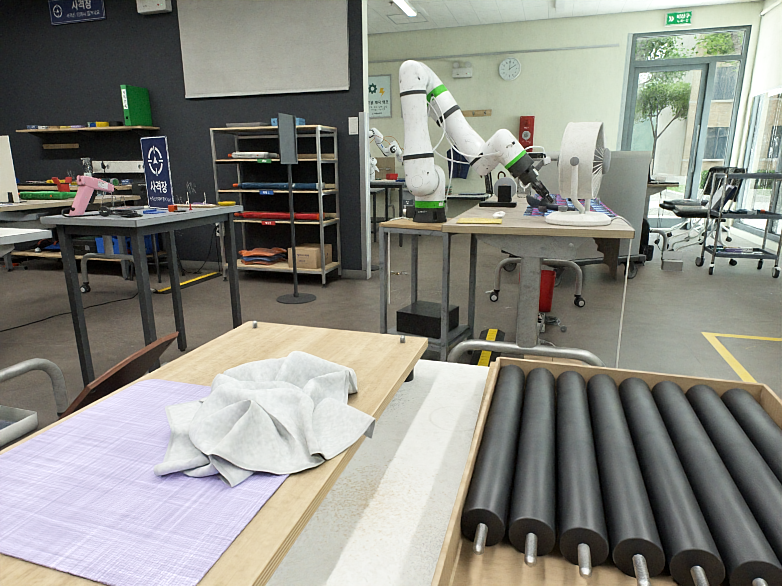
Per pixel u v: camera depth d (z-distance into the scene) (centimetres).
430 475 51.0
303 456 42.8
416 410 64.4
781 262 477.5
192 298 363.9
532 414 49.8
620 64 678.6
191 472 41.3
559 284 389.4
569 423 48.0
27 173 500.2
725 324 297.5
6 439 174.5
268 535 35.1
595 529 34.2
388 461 53.4
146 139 211.7
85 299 363.3
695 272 437.2
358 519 44.8
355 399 55.3
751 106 639.1
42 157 489.7
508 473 41.3
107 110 454.5
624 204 390.3
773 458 43.1
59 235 191.8
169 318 316.9
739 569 31.7
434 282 407.4
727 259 494.0
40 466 43.0
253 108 412.2
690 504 36.5
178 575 31.5
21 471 42.3
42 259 519.9
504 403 51.8
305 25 381.6
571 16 679.4
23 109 482.3
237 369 58.0
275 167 419.2
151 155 211.8
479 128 751.8
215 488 39.9
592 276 424.8
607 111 696.8
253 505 37.9
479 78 735.1
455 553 35.5
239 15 395.1
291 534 35.7
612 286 390.2
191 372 62.8
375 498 47.6
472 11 653.8
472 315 247.7
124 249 417.0
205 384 59.3
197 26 407.7
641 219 399.1
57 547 33.9
